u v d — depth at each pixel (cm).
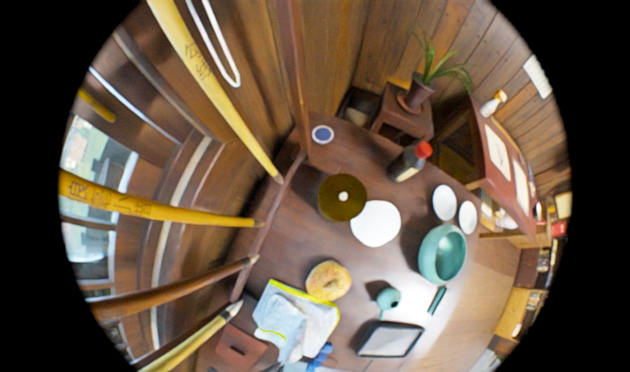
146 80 6.6
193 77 9.7
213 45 10.3
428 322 24.7
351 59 68.7
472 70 39.2
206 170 18.9
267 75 23.1
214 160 19.4
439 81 63.5
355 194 22.3
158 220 15.6
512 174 37.9
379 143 38.4
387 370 20.2
